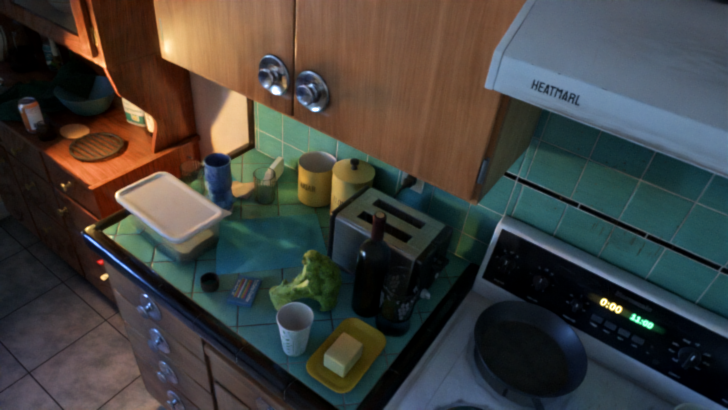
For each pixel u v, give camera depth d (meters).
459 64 0.801
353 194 1.382
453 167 0.904
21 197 2.219
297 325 1.122
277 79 1.059
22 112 1.733
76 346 2.060
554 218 1.175
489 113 0.811
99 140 1.803
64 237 2.110
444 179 0.929
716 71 0.536
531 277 1.206
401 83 0.883
